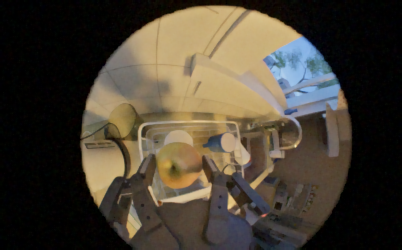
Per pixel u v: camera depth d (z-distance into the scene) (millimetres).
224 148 246
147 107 178
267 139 732
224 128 407
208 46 61
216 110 345
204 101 248
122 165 119
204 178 319
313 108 287
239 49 61
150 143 217
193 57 78
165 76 100
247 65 94
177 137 173
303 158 827
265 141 686
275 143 764
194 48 60
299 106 403
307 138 756
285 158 1168
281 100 361
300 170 859
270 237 1661
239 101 256
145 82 89
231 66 100
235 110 369
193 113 321
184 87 155
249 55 70
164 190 220
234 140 273
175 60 73
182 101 217
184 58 75
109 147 80
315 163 600
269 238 1680
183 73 110
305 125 766
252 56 71
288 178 1068
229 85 127
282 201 849
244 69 106
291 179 1004
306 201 508
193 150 94
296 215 632
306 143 778
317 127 454
